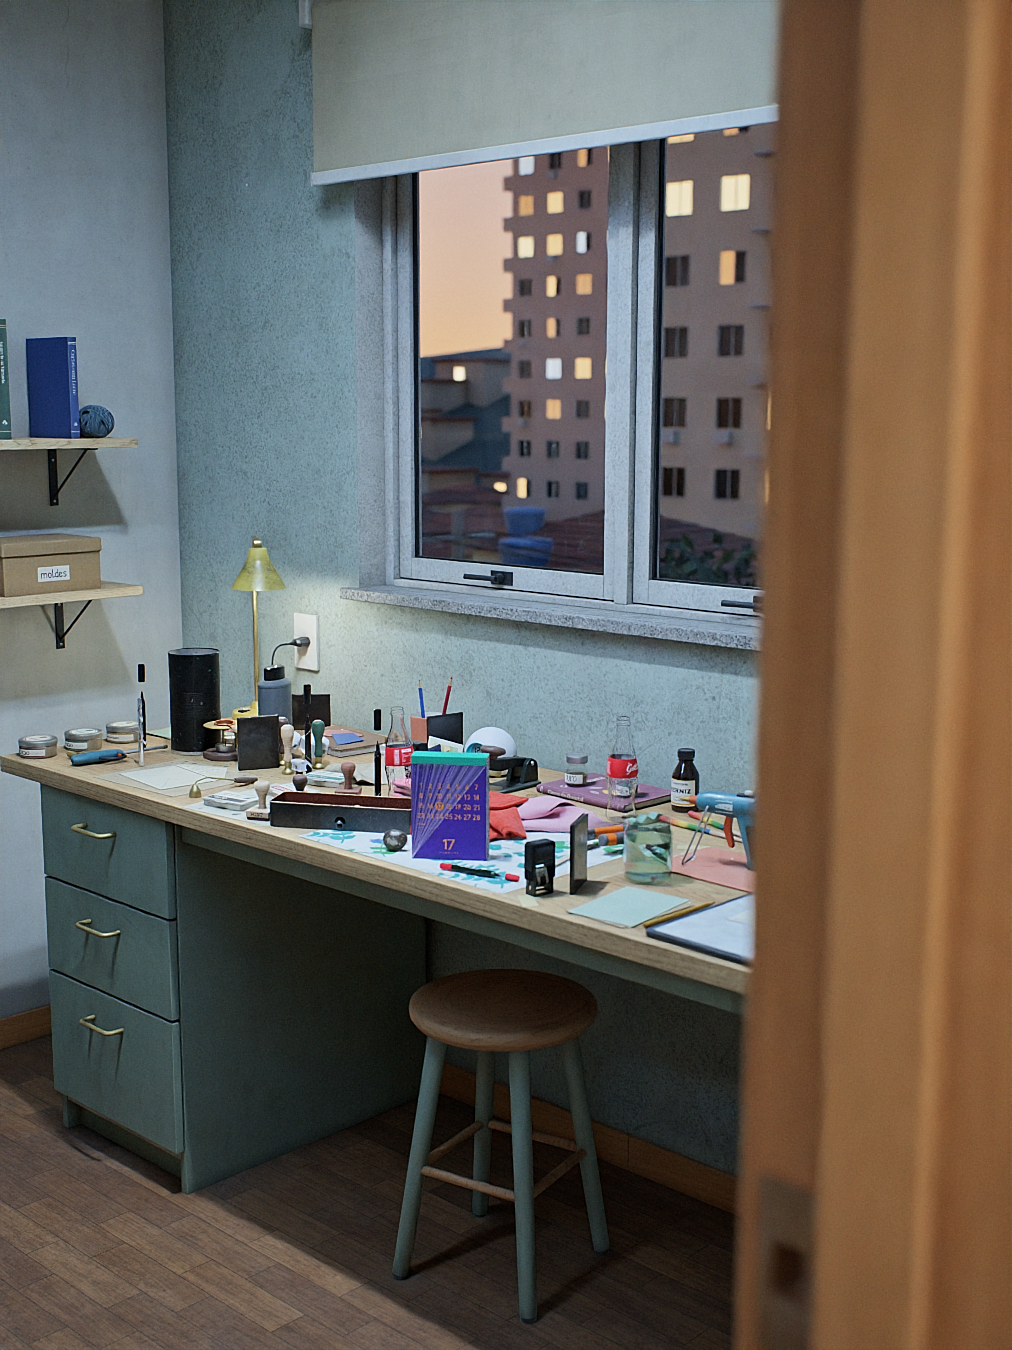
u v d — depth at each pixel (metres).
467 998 2.675
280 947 3.074
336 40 3.173
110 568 3.719
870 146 0.652
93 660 3.715
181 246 3.705
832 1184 0.726
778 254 0.709
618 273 2.945
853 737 0.690
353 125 3.167
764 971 0.754
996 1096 0.682
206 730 3.199
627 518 2.999
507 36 2.871
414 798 2.453
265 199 3.482
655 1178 3.032
